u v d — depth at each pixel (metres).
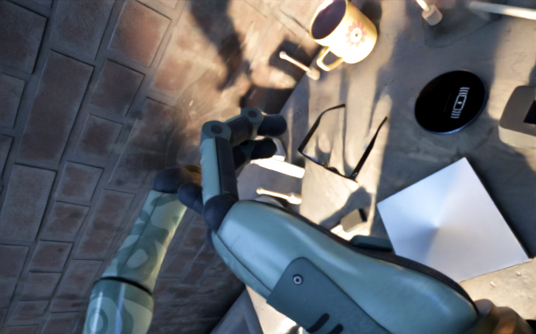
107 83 0.602
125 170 0.730
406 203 0.452
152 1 0.552
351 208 0.543
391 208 0.467
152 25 0.572
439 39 0.492
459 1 0.481
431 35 0.504
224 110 0.735
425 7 0.479
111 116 0.645
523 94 0.336
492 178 0.392
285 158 0.714
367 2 0.631
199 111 0.712
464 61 0.454
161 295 1.079
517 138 0.346
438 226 0.411
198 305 1.212
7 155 0.610
